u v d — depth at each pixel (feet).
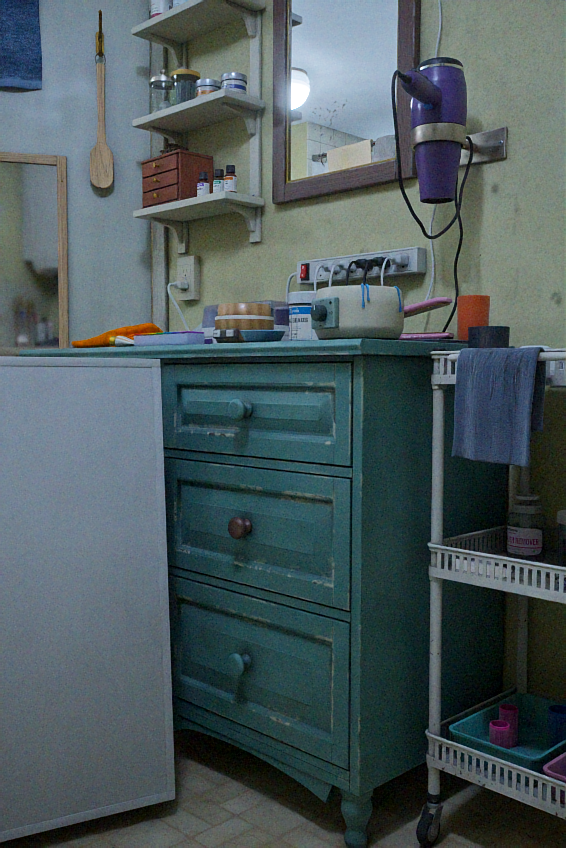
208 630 5.298
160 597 4.924
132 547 4.862
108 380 4.839
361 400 4.379
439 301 4.906
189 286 7.503
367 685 4.501
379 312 4.457
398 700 4.696
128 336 6.265
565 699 5.139
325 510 4.596
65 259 7.747
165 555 4.946
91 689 4.721
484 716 4.920
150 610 4.895
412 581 4.742
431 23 5.739
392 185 6.008
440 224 5.740
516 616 5.445
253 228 6.923
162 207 7.105
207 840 4.685
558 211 5.151
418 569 4.777
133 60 7.833
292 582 4.763
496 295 5.462
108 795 4.741
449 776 5.442
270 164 6.849
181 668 5.538
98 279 7.865
